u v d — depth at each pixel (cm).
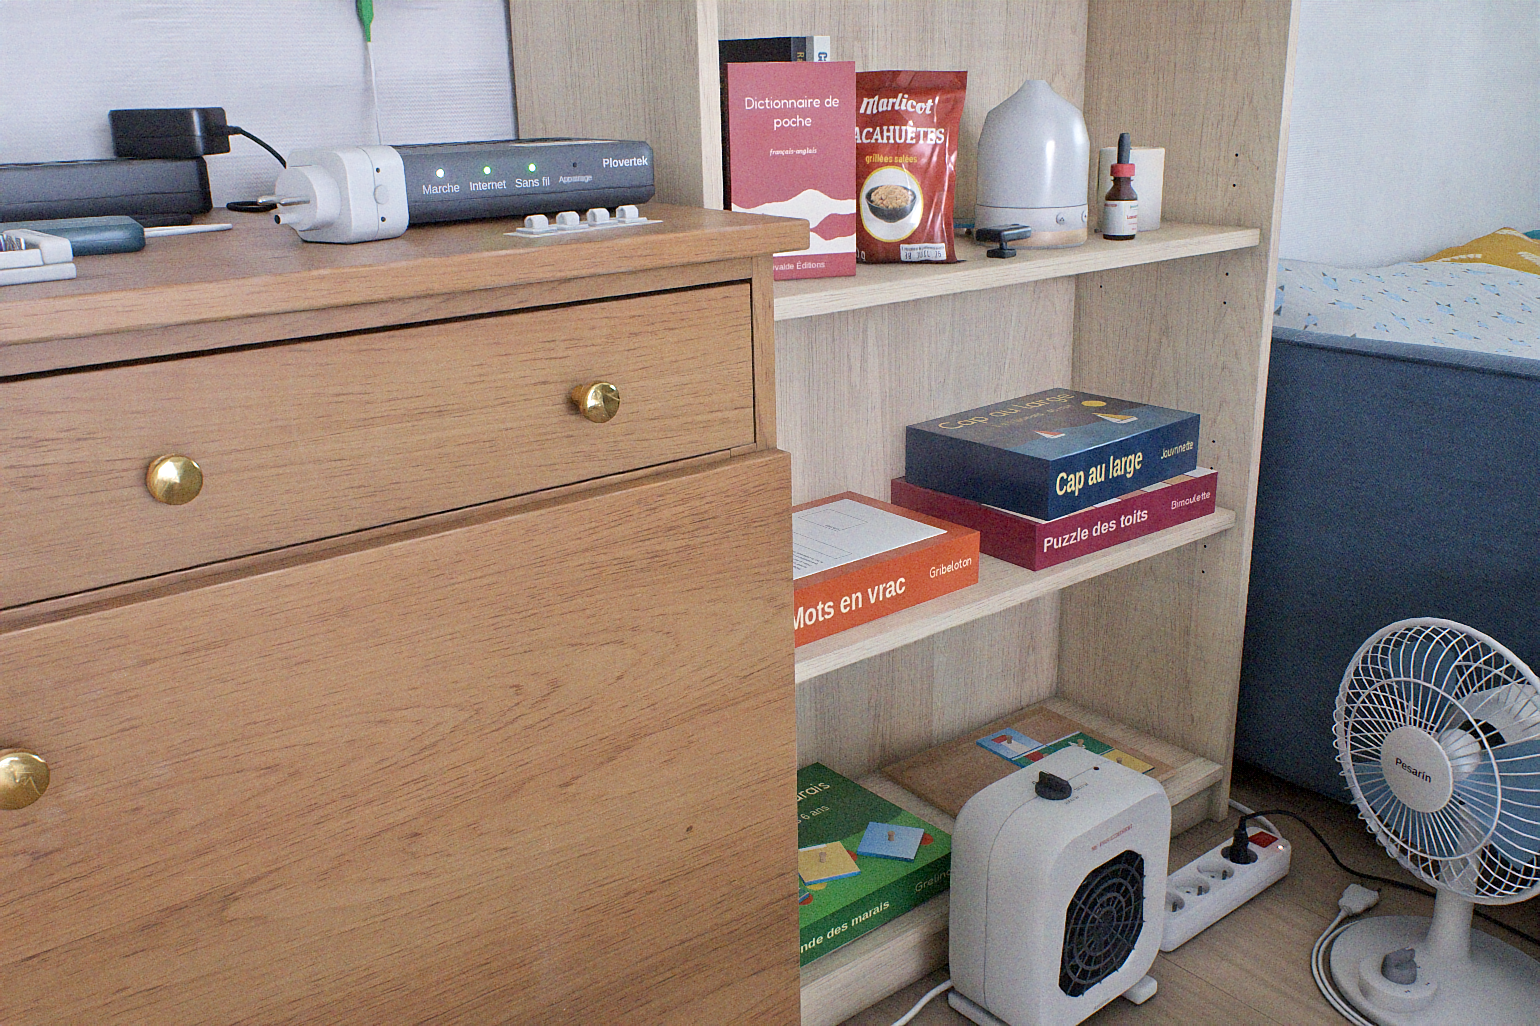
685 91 99.4
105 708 68.5
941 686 170.4
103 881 70.4
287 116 108.8
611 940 92.8
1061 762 133.1
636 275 84.2
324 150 78.2
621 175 93.9
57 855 68.7
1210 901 146.2
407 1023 84.1
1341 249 209.6
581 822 88.9
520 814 85.8
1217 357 154.8
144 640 68.9
